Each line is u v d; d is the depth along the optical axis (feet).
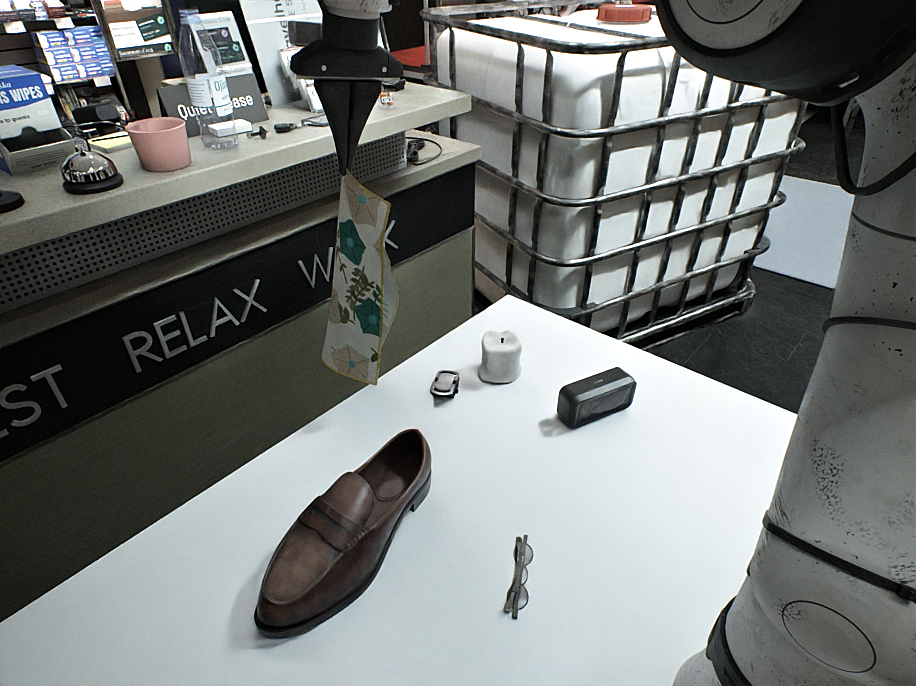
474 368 3.400
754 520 2.515
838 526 1.003
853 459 1.020
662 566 2.337
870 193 0.897
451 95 4.577
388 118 4.061
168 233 3.867
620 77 5.291
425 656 2.057
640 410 3.091
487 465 2.783
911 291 0.911
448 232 5.927
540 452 2.849
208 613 2.196
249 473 2.757
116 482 4.131
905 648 0.934
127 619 2.182
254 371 4.691
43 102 3.112
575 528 2.487
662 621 2.154
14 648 2.103
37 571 3.941
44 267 3.351
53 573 4.037
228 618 2.179
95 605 2.229
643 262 6.976
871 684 1.017
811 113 17.664
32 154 3.087
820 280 9.357
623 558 2.368
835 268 9.675
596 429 2.976
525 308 3.934
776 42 0.794
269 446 5.152
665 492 2.641
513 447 2.878
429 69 11.191
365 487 2.286
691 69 5.824
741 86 6.143
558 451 2.853
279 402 5.037
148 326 3.859
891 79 0.848
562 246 6.322
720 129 6.431
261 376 4.768
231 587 2.281
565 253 6.364
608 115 5.553
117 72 10.673
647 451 2.849
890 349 0.961
